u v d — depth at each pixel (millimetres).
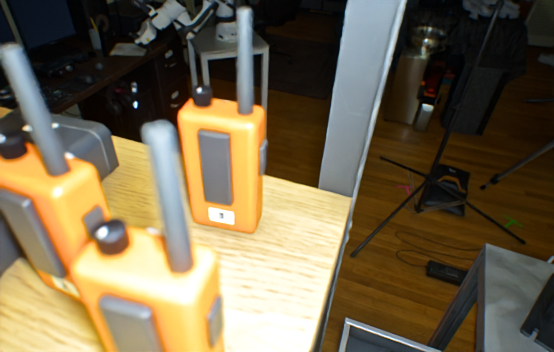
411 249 2102
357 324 752
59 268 214
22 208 184
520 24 3319
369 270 1980
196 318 146
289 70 3950
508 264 928
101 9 2308
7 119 329
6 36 1915
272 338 233
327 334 1701
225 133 236
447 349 1668
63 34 2198
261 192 289
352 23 253
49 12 2088
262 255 282
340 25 3778
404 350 739
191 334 151
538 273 910
